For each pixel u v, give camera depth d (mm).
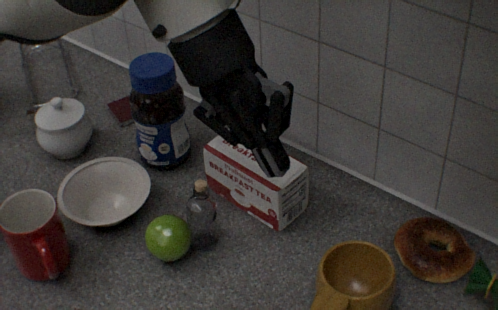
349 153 991
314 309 738
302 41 928
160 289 866
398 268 874
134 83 944
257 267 887
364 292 828
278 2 916
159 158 1012
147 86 937
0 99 1192
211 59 639
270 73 1006
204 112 724
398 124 898
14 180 1031
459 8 741
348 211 953
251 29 980
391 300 778
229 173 936
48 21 578
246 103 674
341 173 1011
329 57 912
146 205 980
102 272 891
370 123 931
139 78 932
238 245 917
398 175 950
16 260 864
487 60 755
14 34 632
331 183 996
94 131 1110
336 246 804
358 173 1001
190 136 1090
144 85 936
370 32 844
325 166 1024
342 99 940
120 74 1229
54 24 581
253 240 922
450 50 781
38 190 873
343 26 867
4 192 1012
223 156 933
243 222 947
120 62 1249
